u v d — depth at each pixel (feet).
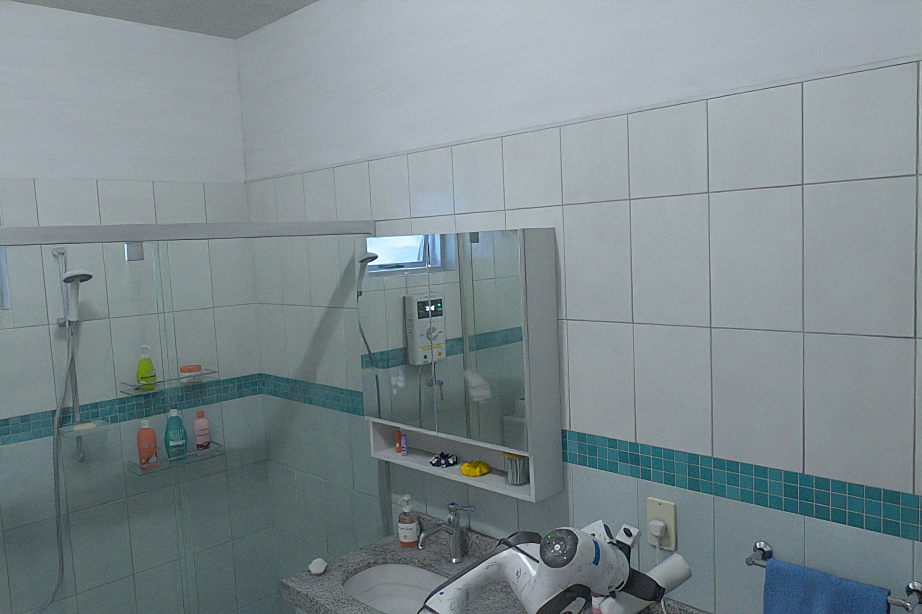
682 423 5.653
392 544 7.785
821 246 4.801
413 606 7.372
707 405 5.489
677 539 5.786
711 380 5.453
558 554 4.018
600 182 5.962
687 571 4.699
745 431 5.298
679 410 5.660
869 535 4.771
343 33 8.207
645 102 5.634
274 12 8.823
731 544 5.465
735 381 5.315
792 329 4.988
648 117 5.597
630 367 5.937
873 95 4.498
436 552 7.531
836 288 4.761
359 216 8.287
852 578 4.873
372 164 8.028
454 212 7.204
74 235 5.914
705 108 5.268
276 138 9.410
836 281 4.757
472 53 6.856
